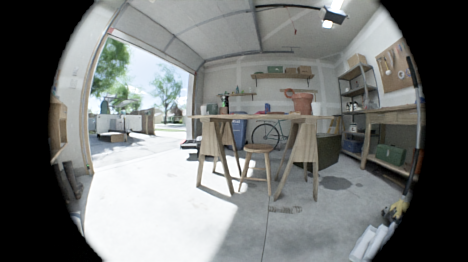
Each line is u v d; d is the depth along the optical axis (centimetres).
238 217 62.3
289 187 97.3
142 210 48.5
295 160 71.8
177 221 50.6
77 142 36.2
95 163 74.8
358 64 94.3
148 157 164.4
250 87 294.7
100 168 71.6
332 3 53.3
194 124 291.7
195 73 277.6
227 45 209.2
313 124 66.9
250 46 212.0
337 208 48.5
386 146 51.8
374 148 93.2
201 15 115.2
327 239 27.1
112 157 119.7
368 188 48.7
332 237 26.6
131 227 29.0
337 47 152.1
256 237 43.5
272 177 123.8
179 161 168.7
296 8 95.3
